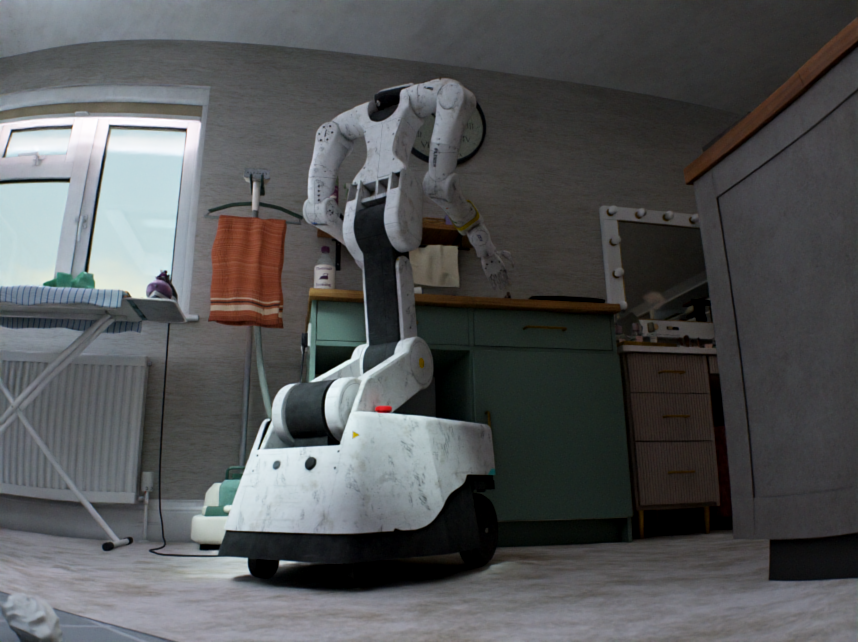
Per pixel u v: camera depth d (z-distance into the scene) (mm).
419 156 3117
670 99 3577
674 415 2449
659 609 986
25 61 2833
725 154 1250
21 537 2025
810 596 834
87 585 1200
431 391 2822
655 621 896
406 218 1835
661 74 3354
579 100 3430
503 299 2338
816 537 946
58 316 2336
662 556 1759
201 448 2596
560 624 923
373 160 1949
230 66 3049
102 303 2143
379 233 1821
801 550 1031
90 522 2417
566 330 2404
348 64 3186
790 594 910
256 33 3031
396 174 1920
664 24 2940
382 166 1920
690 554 1759
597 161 3353
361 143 3090
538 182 3244
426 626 936
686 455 2460
